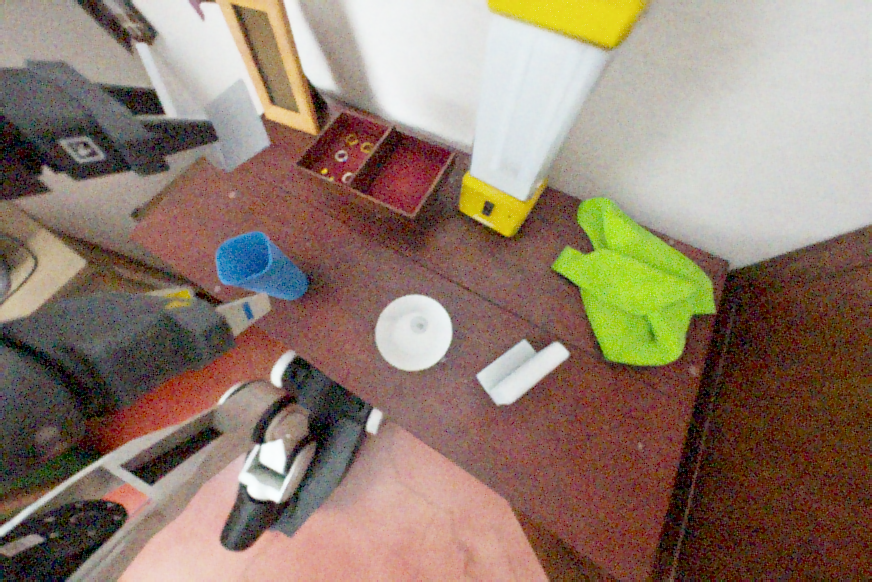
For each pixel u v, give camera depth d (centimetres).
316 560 100.3
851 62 19.3
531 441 28.8
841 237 27.3
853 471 19.1
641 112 28.4
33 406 10.8
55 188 79.5
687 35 22.3
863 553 17.1
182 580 99.7
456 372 31.6
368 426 99.6
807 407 23.2
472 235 38.0
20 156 17.4
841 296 25.0
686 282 29.1
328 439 99.2
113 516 38.2
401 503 105.5
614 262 32.5
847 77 19.9
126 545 35.5
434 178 36.1
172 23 60.5
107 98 19.3
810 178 25.8
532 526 49.1
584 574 34.6
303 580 98.4
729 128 25.8
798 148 24.5
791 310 28.3
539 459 28.2
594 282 33.3
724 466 26.6
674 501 28.9
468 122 41.0
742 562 21.9
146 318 15.4
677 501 28.6
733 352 31.7
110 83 22.2
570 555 38.2
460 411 30.1
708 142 27.6
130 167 21.6
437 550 100.0
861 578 16.7
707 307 32.1
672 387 30.2
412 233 38.5
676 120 27.4
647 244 33.1
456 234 38.2
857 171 23.7
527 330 33.0
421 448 111.8
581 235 37.4
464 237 38.0
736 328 32.9
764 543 21.3
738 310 33.9
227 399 61.4
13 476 10.5
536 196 31.6
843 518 18.5
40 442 11.2
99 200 88.8
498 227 36.4
